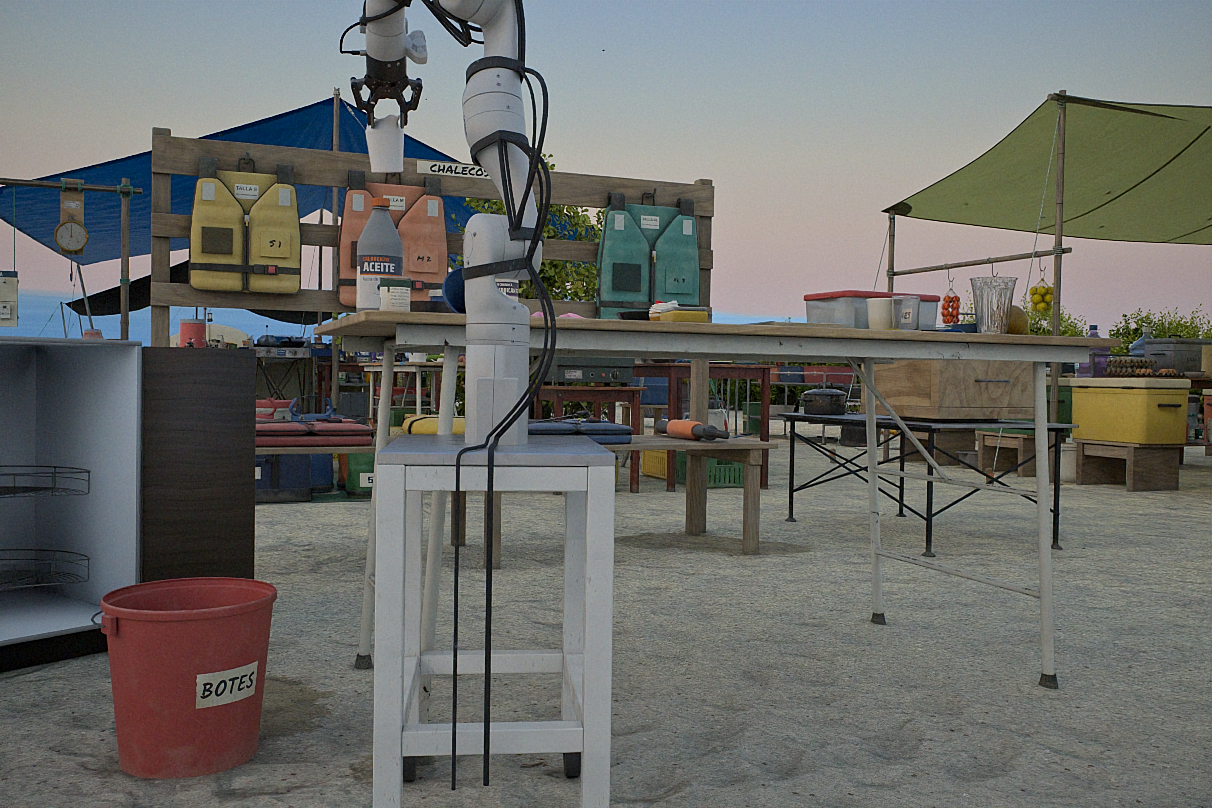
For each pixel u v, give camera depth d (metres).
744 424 12.330
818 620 2.874
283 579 3.315
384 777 1.324
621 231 4.187
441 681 2.248
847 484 6.616
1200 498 6.140
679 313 1.943
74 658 2.378
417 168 3.955
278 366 13.232
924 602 3.131
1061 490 6.465
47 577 2.730
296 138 10.123
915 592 3.276
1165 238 9.266
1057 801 1.658
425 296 3.912
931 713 2.086
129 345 2.441
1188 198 8.267
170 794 1.625
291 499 5.232
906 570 3.653
